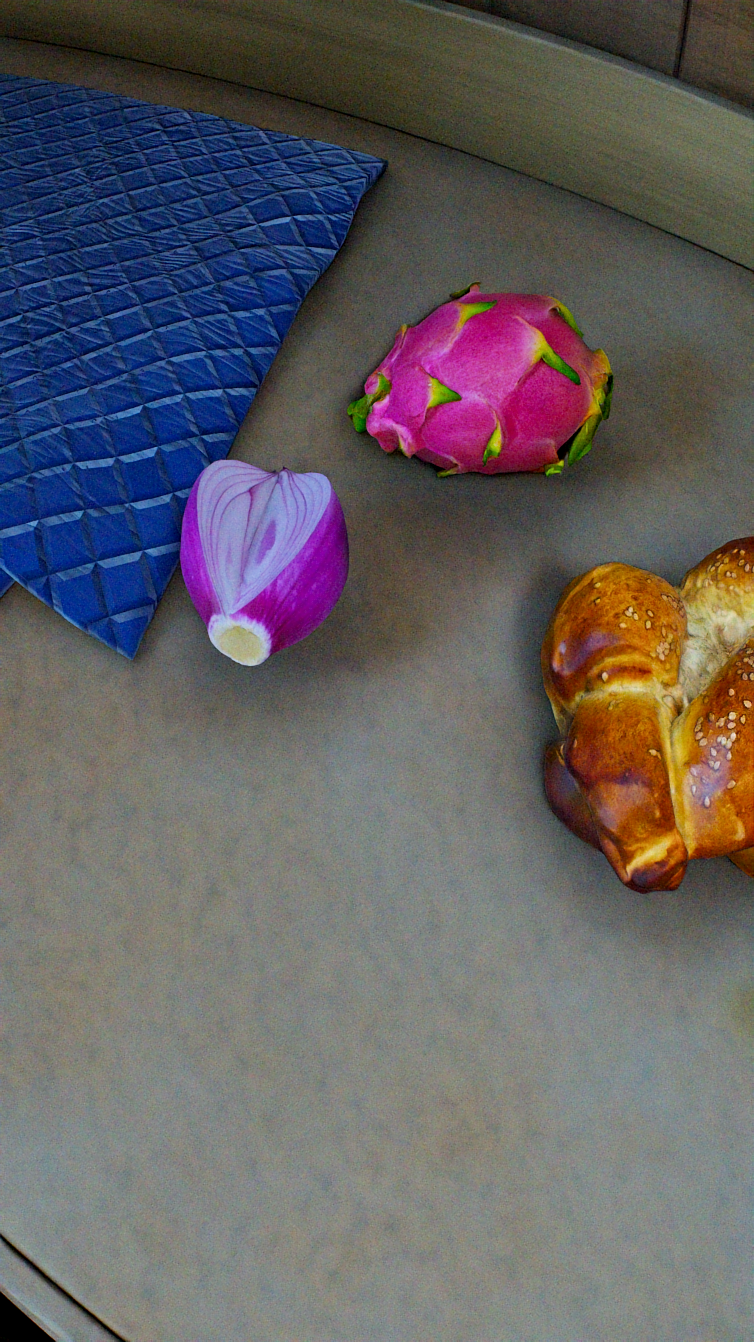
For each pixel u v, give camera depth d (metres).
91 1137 0.329
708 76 0.619
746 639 0.383
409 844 0.400
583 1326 0.298
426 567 0.484
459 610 0.469
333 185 0.655
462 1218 0.319
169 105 0.748
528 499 0.513
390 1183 0.326
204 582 0.405
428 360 0.465
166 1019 0.355
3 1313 1.078
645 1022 0.360
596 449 0.538
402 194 0.687
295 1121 0.337
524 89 0.674
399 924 0.381
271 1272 0.307
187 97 0.778
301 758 0.421
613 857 0.361
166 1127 0.333
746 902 0.388
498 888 0.391
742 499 0.523
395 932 0.379
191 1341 0.292
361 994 0.365
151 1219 0.314
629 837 0.356
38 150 0.699
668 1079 0.347
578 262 0.647
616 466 0.531
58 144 0.704
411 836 0.403
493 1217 0.319
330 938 0.377
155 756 0.419
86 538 0.470
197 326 0.562
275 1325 0.297
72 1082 0.340
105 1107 0.335
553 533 0.500
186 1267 0.306
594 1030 0.358
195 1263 0.307
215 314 0.570
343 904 0.385
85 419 0.513
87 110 0.734
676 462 0.536
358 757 0.423
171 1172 0.324
